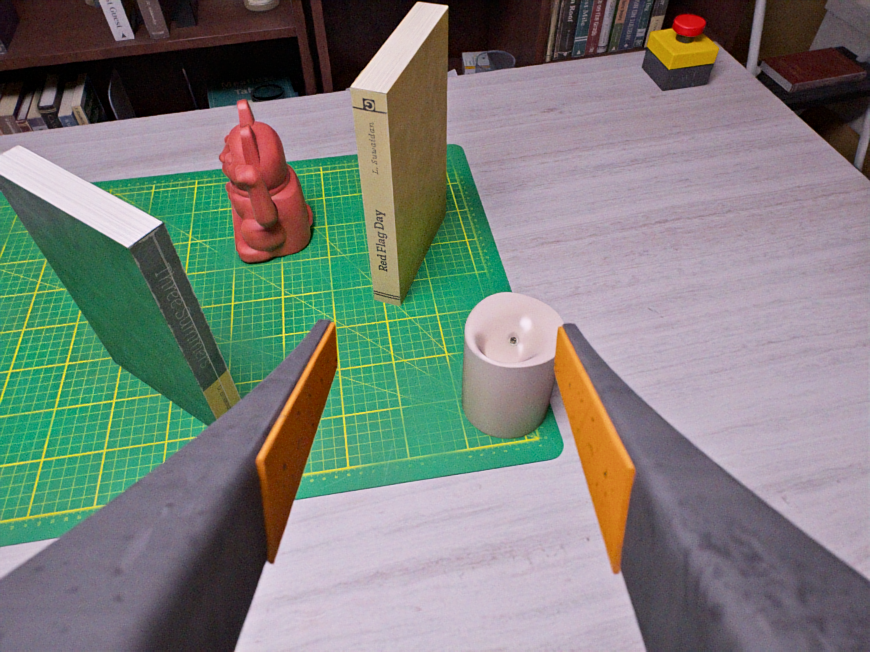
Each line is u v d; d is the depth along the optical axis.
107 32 1.199
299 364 0.133
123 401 0.560
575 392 0.136
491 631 0.436
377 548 0.474
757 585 0.072
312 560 0.470
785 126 0.821
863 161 1.695
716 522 0.083
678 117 0.838
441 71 0.567
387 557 0.470
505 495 0.500
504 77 0.911
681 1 1.544
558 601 0.448
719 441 0.528
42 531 0.485
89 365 0.586
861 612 0.068
